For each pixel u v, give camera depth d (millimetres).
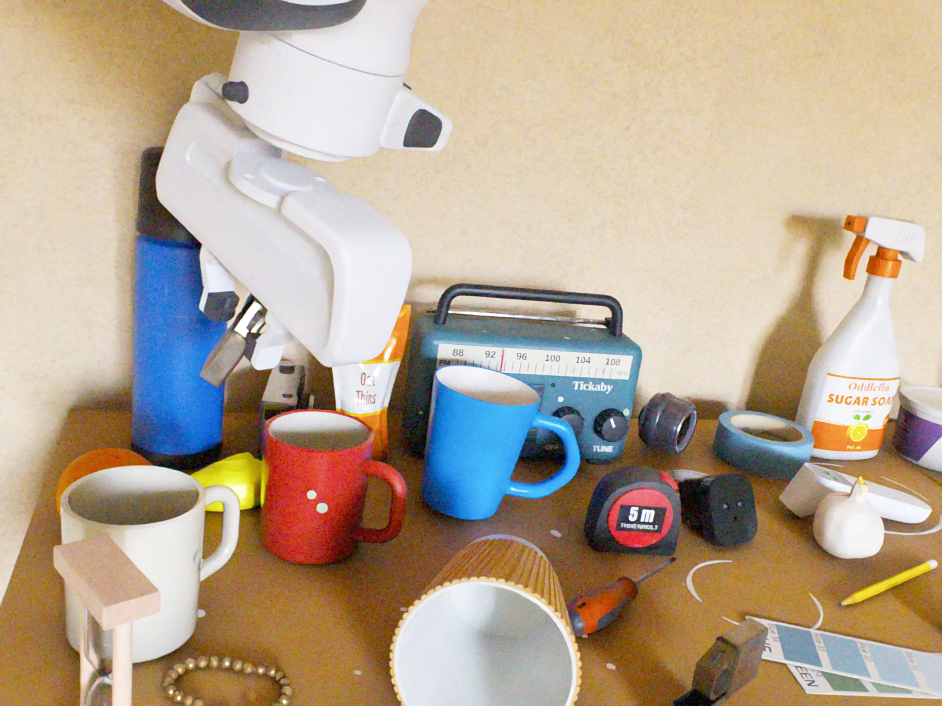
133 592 385
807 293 1076
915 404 997
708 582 698
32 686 492
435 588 473
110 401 884
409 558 673
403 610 607
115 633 390
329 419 685
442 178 904
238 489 692
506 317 879
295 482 620
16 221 807
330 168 869
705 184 989
